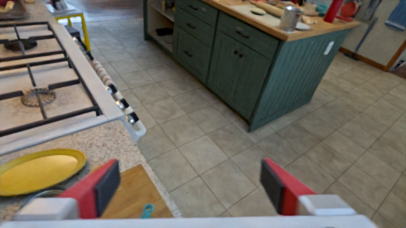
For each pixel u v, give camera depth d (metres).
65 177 0.450
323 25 1.718
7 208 0.405
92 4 4.086
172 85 2.423
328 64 2.221
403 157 2.055
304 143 2.009
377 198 1.658
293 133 2.094
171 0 2.950
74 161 0.492
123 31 3.348
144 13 2.980
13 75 0.718
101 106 0.646
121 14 3.899
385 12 3.379
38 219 0.076
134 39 3.187
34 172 0.459
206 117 2.093
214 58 2.087
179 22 2.366
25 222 0.068
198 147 1.793
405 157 2.059
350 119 2.408
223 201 1.464
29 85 0.695
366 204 1.604
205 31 2.071
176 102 2.203
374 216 1.538
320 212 0.082
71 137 0.549
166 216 0.434
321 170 1.791
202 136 1.894
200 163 1.674
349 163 1.896
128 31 3.375
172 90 2.351
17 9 1.063
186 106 2.177
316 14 1.975
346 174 1.796
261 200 1.509
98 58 2.639
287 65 1.691
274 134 2.045
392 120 2.513
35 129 0.566
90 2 4.156
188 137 1.862
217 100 2.328
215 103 2.283
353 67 3.548
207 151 1.774
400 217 1.562
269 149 1.889
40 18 1.068
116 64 2.593
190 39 2.301
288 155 1.867
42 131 0.565
